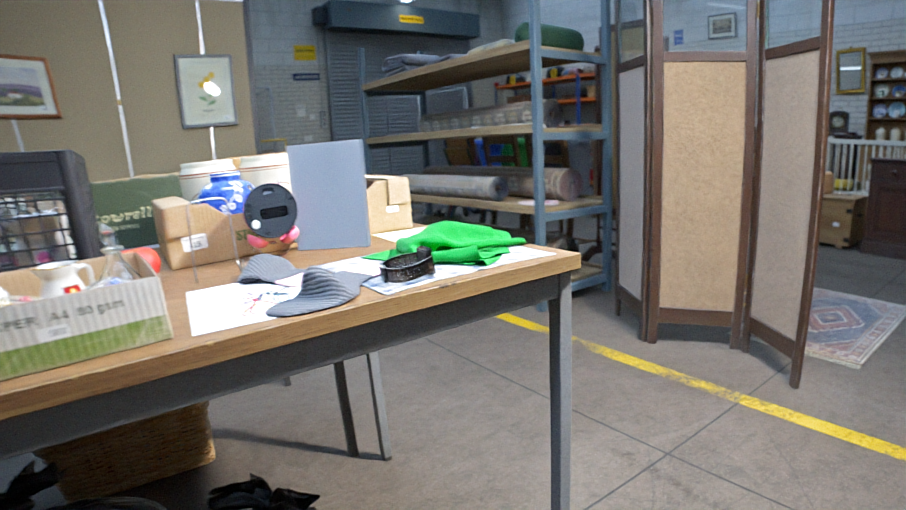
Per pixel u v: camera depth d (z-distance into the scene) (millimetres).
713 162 2001
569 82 9855
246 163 998
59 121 2603
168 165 3037
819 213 1616
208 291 646
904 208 3623
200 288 664
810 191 1644
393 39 9412
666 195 2094
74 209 620
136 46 2765
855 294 2871
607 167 2876
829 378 1870
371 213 992
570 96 9383
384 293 599
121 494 1300
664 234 2143
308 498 685
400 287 621
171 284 695
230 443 1579
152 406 448
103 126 2748
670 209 2106
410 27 9198
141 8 2735
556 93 10241
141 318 451
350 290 582
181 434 1385
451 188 3289
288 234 830
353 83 9125
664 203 2106
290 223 828
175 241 777
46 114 2539
